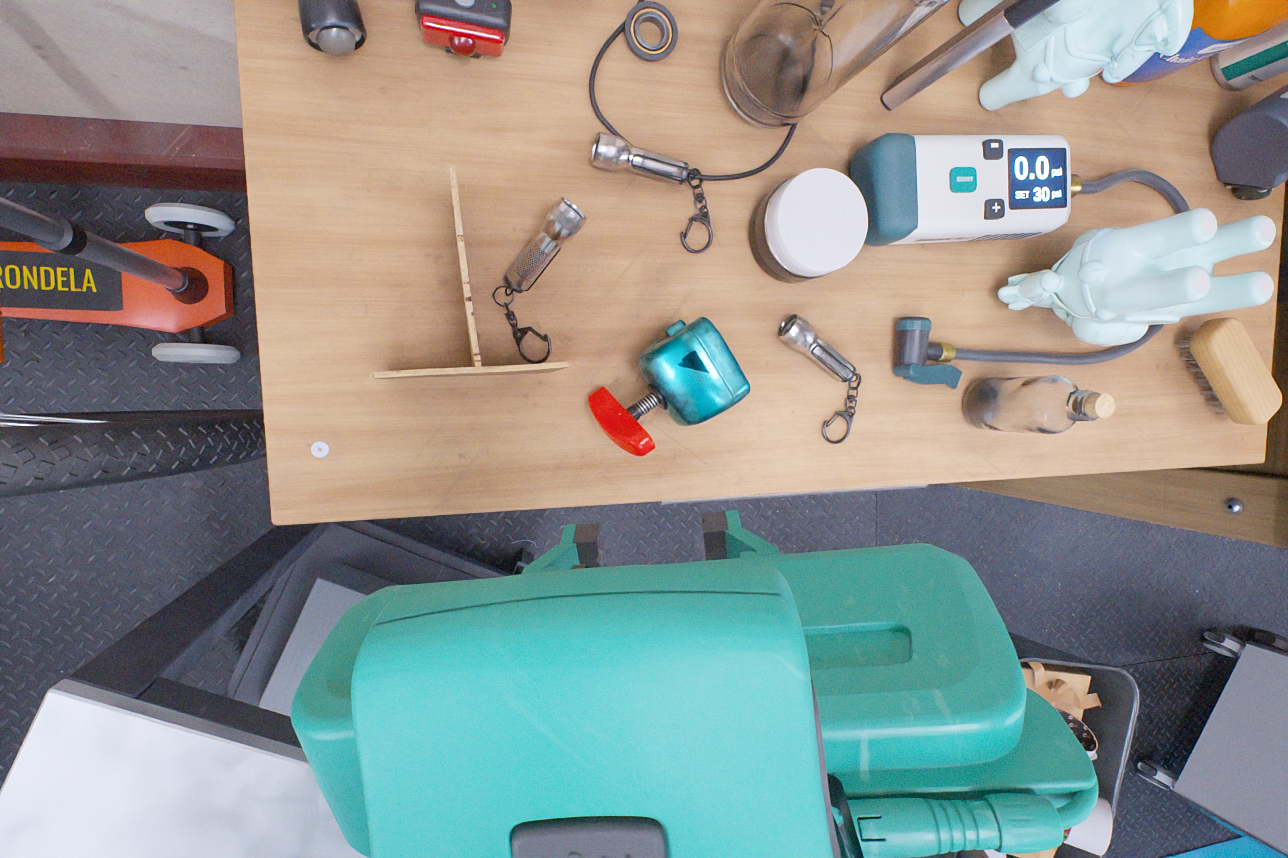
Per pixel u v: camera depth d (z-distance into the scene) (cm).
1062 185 45.4
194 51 73.6
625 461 44.4
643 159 41.1
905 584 19.3
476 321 41.3
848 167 46.3
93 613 112.5
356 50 38.3
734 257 44.9
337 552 100.2
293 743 41.1
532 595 9.4
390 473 40.9
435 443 41.3
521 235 41.4
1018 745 15.7
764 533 141.2
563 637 8.7
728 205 44.5
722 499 56.4
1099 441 53.7
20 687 110.9
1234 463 57.5
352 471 40.3
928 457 50.0
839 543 145.7
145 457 47.1
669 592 9.2
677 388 39.3
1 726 110.8
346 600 91.5
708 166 43.9
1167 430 55.3
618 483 44.4
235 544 116.8
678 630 8.6
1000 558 156.4
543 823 8.9
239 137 94.8
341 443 40.0
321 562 99.8
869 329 47.8
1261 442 57.9
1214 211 54.4
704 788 8.7
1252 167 51.6
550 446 43.1
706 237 44.3
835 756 15.5
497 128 40.5
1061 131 50.2
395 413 40.6
